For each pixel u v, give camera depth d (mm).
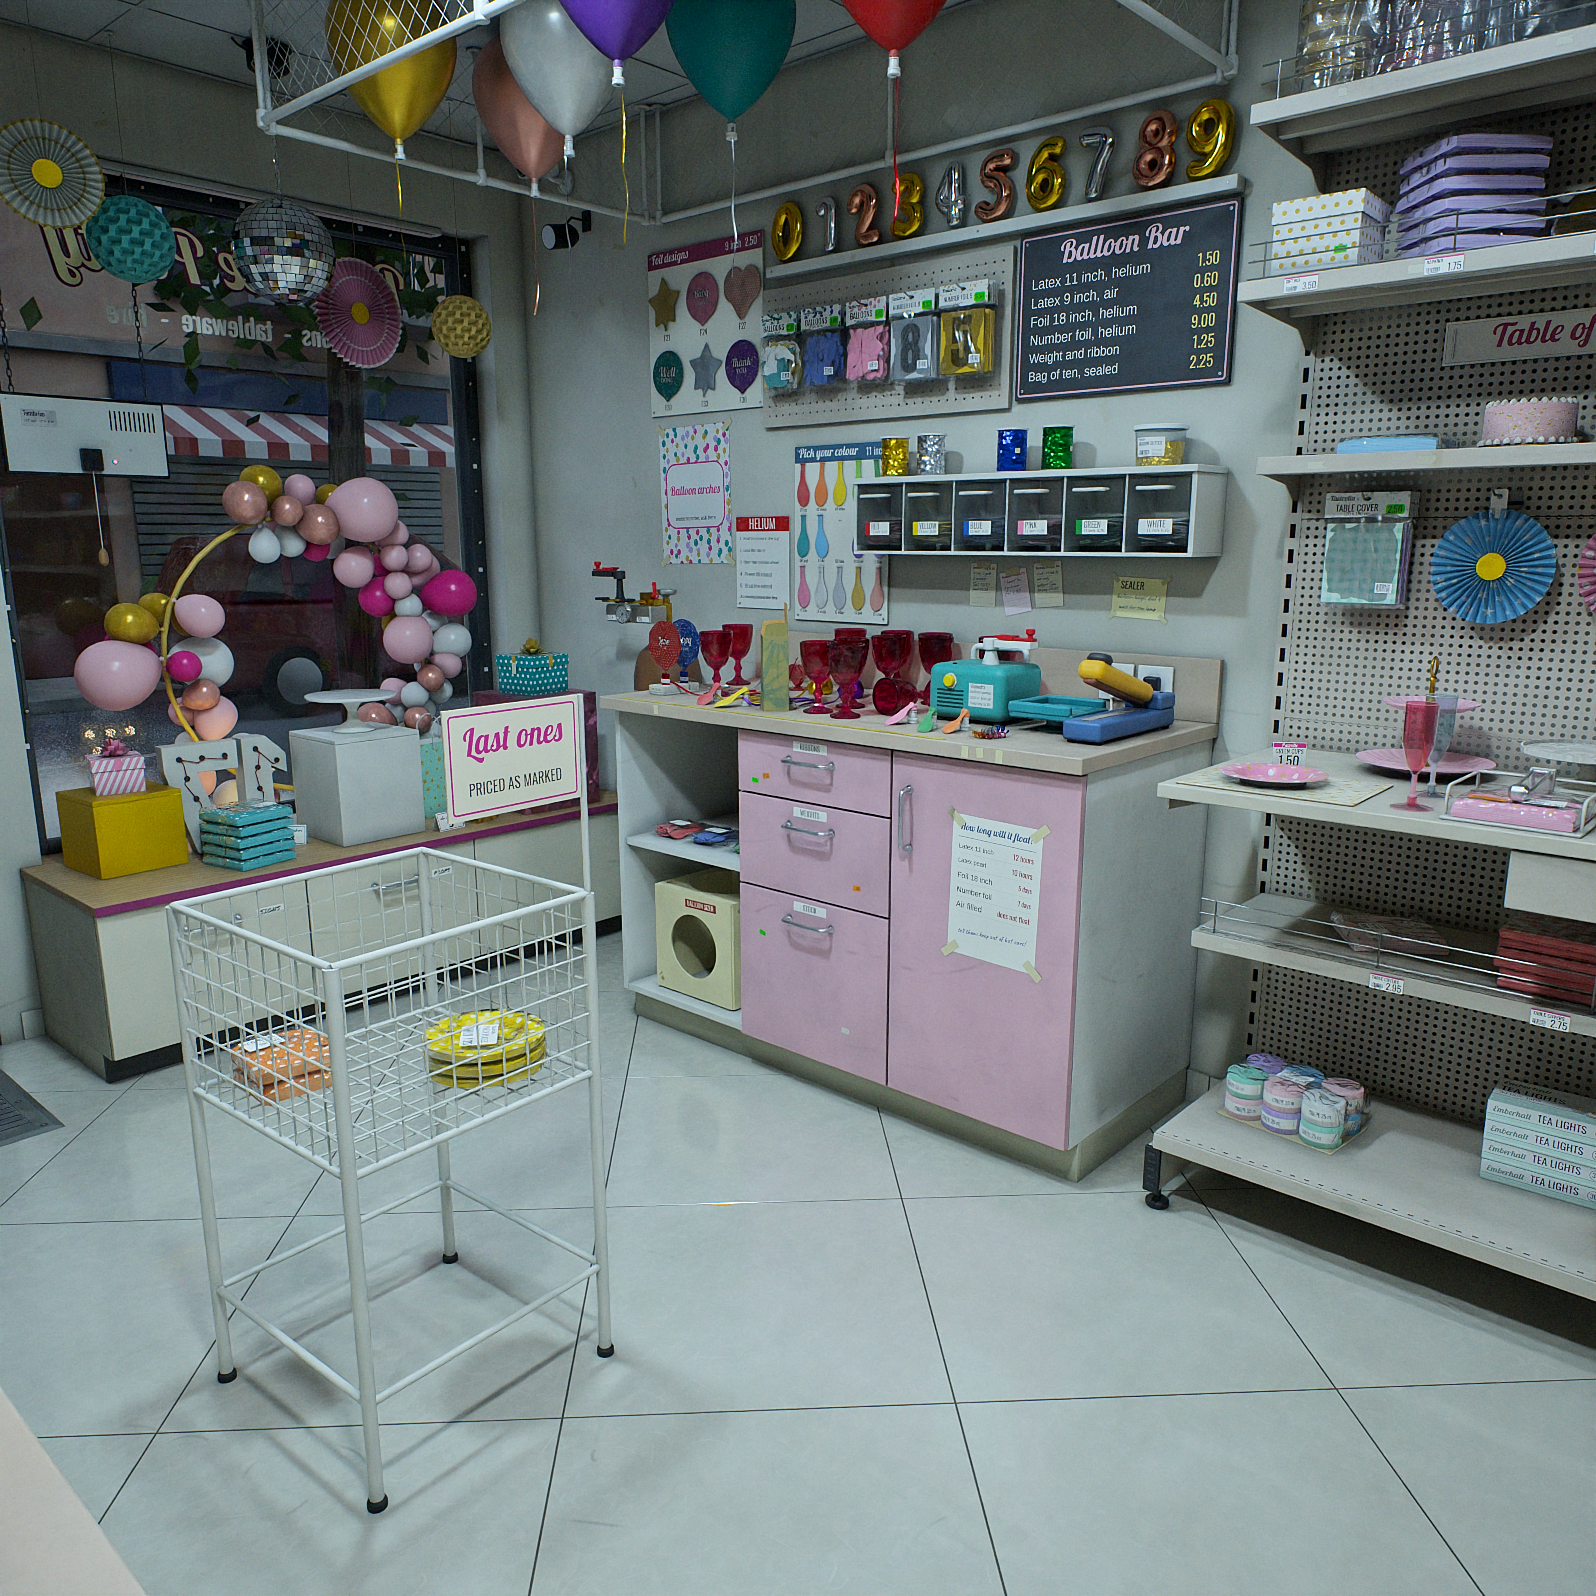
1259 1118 2432
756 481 3512
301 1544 1626
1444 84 1889
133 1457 1780
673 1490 1717
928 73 2933
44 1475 537
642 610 3480
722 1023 3194
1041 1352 2006
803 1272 2226
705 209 3425
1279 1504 1690
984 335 2868
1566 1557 1602
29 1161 2627
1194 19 2506
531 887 3798
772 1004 2968
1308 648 2489
